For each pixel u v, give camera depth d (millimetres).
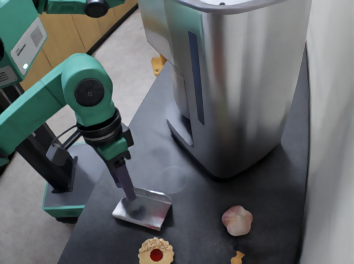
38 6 710
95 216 496
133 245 451
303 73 680
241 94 317
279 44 287
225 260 414
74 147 1328
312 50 676
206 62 287
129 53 2266
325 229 318
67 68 320
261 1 227
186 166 543
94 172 1213
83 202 1117
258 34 257
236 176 513
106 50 2369
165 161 558
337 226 274
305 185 477
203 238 444
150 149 583
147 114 652
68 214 1160
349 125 308
